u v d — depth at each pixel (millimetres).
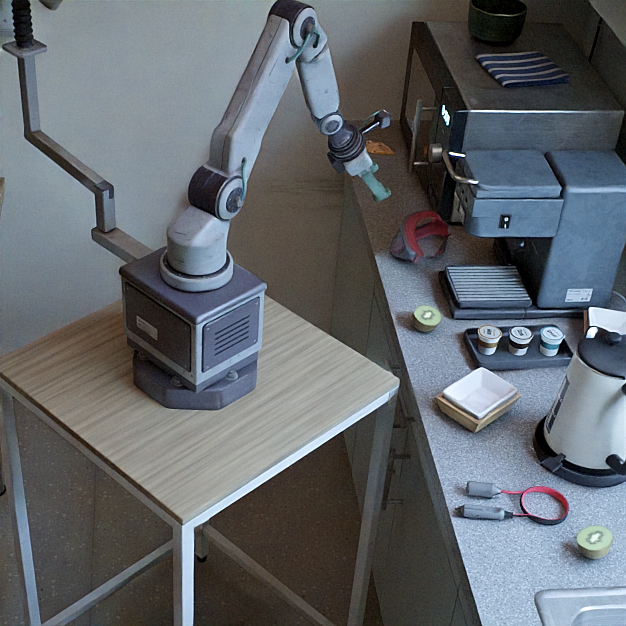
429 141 2578
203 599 2857
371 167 2267
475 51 2597
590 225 2153
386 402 2136
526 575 1762
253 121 1866
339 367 2134
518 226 2138
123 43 2763
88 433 1957
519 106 2390
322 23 2781
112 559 2942
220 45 2790
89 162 2954
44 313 3238
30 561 2424
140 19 2729
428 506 2169
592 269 2218
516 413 2059
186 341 1913
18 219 3039
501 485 1913
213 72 2832
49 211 3033
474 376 2064
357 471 2929
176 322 1910
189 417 2003
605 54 2726
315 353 2163
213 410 2020
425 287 2353
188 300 1902
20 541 2367
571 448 1905
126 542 2989
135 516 3063
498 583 1747
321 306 3320
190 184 1892
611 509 1883
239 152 1869
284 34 1835
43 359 2105
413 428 2281
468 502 1878
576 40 2875
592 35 2803
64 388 2045
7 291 3179
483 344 2167
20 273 3146
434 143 2536
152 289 1924
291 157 3003
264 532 3043
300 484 3191
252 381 2053
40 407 2014
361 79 2884
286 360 2142
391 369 2317
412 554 2315
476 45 2624
